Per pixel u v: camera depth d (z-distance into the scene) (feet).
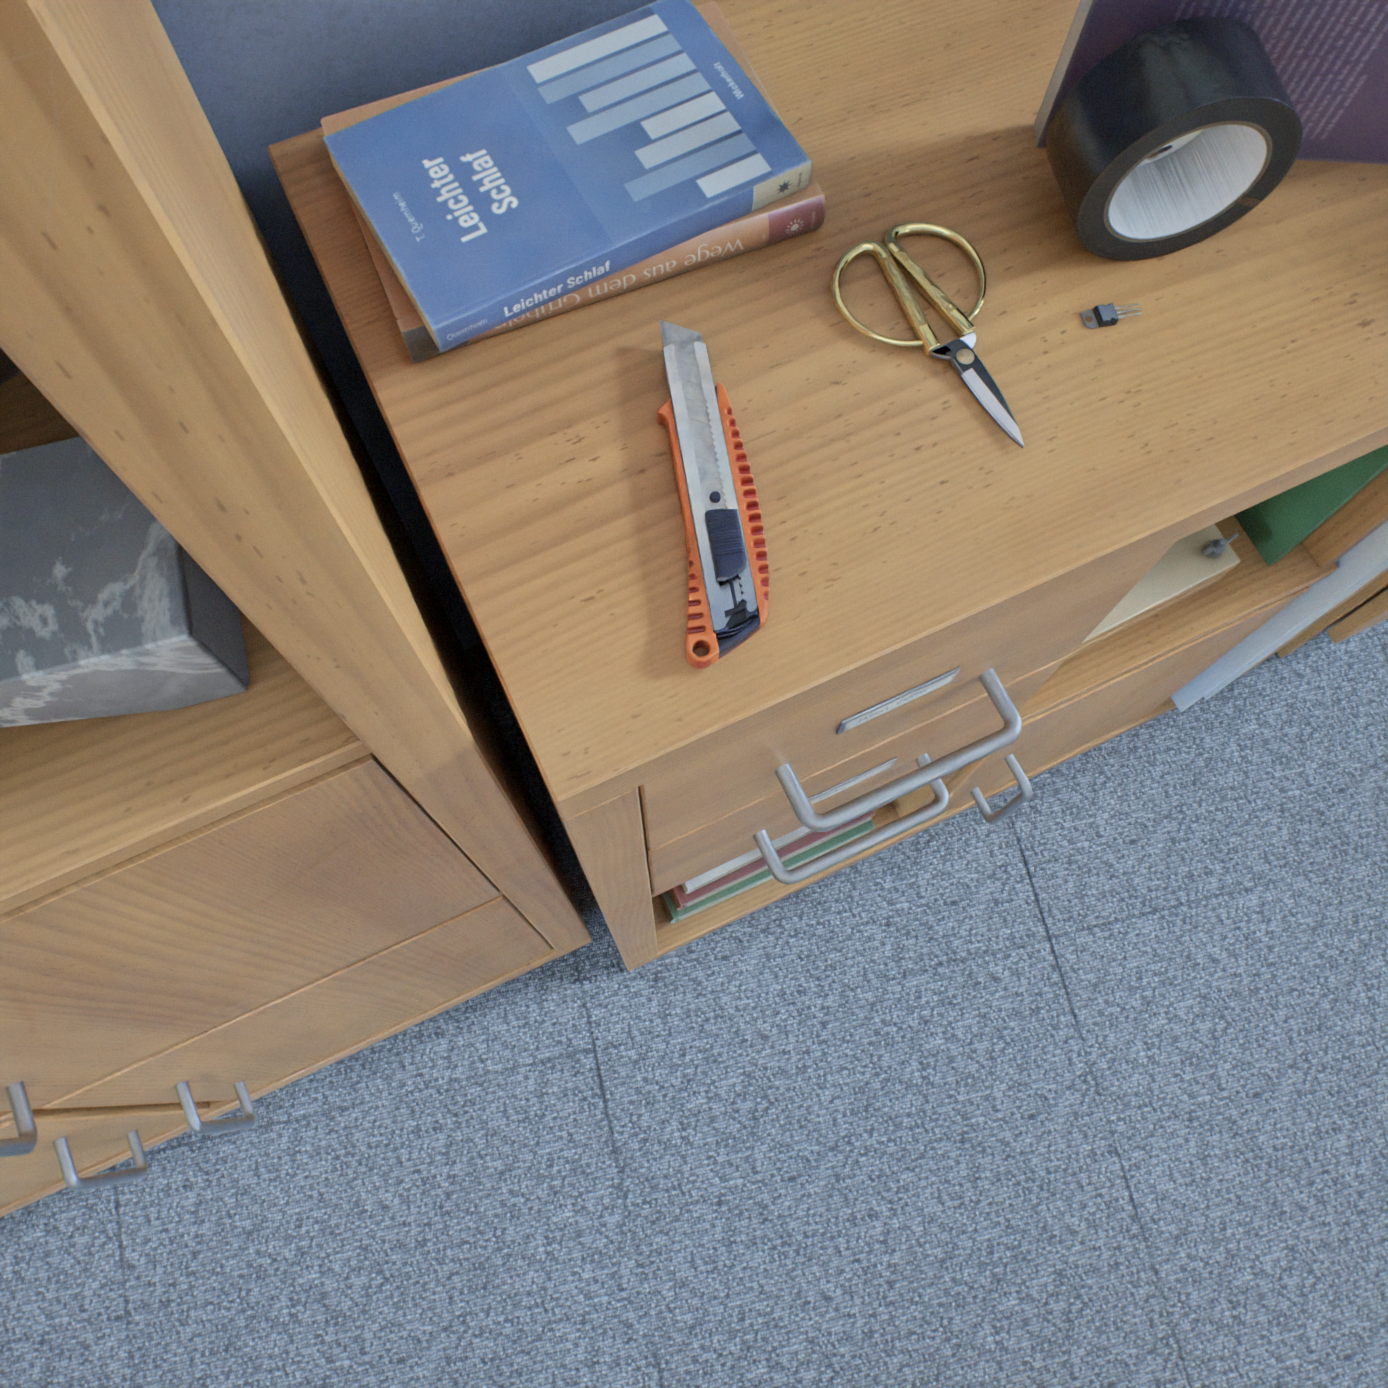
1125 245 1.770
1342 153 1.868
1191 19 1.551
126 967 1.837
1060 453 1.700
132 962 1.828
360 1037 3.612
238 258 1.066
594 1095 3.878
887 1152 3.831
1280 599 3.099
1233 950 4.057
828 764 2.233
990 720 2.651
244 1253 3.705
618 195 1.675
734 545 1.585
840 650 1.596
